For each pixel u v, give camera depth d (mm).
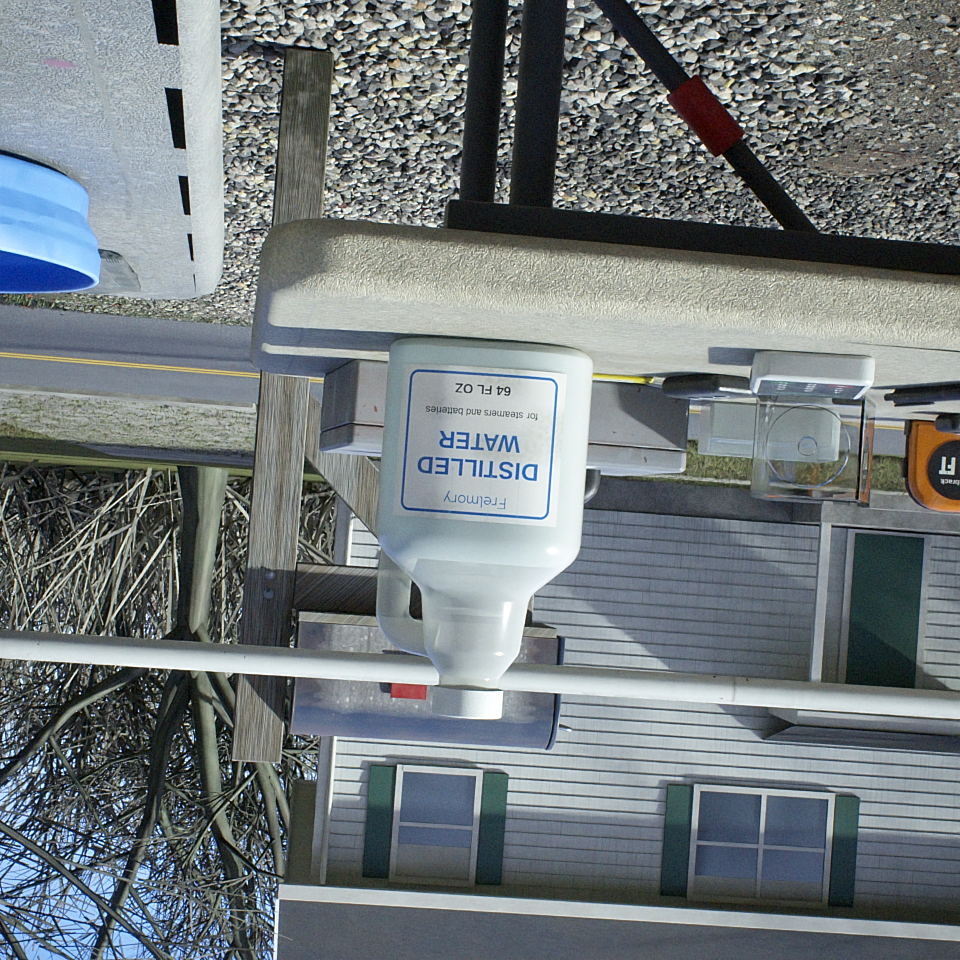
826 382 1109
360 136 4388
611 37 3343
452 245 1013
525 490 1158
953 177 4313
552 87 1171
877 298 1038
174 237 834
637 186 4718
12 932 19550
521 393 1159
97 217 793
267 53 3617
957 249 1105
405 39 3447
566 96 3802
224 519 43708
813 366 1107
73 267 677
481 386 1161
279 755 3518
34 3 459
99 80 536
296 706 3488
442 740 3566
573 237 1078
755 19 3173
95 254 697
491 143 1460
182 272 954
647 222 1083
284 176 3540
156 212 767
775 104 3752
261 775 36965
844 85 3566
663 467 1413
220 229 886
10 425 22069
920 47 3244
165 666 1659
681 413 1416
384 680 1682
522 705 3533
